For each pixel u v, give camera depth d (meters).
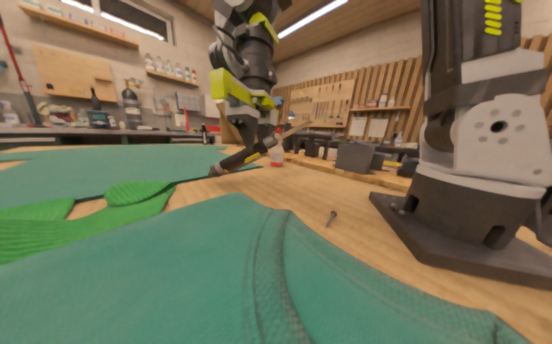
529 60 0.089
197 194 0.209
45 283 0.050
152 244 0.079
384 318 0.059
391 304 0.066
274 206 0.193
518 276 0.093
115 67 1.408
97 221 0.127
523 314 0.075
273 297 0.061
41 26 1.010
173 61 1.769
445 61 0.126
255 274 0.070
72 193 0.170
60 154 0.354
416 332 0.054
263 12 0.193
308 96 2.558
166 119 1.877
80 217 0.126
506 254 0.108
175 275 0.064
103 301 0.050
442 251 0.110
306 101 2.606
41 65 1.050
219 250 0.082
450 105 0.116
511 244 0.121
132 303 0.051
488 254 0.108
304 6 1.605
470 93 0.104
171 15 1.631
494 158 0.107
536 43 0.973
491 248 0.114
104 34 1.225
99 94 1.353
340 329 0.054
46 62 1.065
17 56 0.963
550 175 0.094
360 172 0.344
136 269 0.064
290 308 0.059
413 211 0.177
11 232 0.085
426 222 0.145
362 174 0.342
